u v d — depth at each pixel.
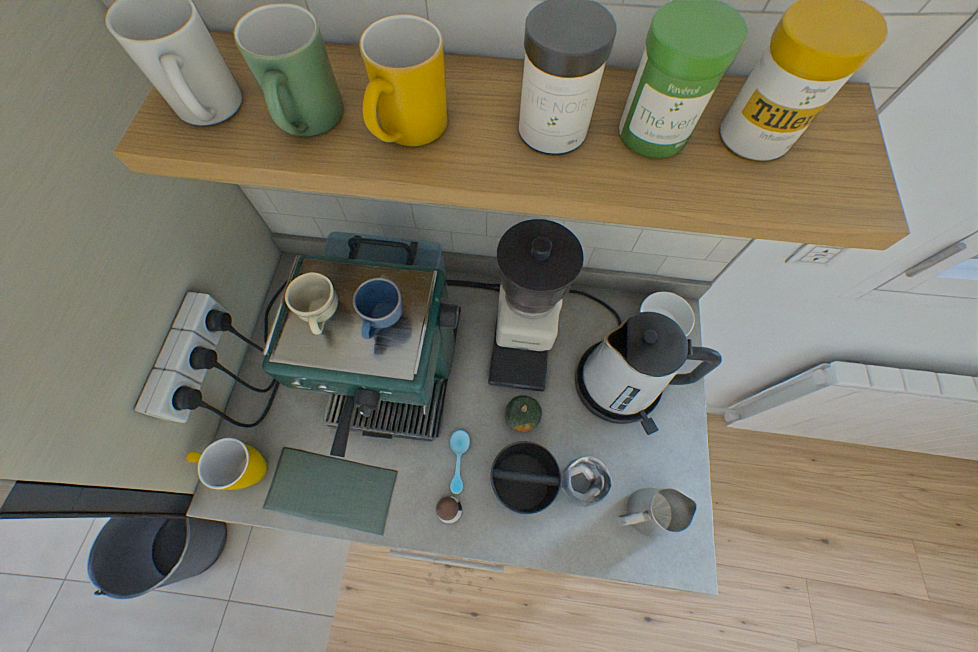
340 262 0.683
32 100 0.510
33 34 0.507
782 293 0.969
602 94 0.526
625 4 0.487
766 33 0.496
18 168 0.502
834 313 1.016
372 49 0.444
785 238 0.471
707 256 0.873
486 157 0.489
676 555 0.797
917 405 1.181
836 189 0.467
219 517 0.830
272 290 1.021
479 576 1.592
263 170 0.486
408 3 0.517
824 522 1.652
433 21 0.531
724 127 0.487
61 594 1.588
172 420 0.731
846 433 1.497
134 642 1.527
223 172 0.498
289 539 1.645
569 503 0.834
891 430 1.403
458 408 0.908
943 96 0.549
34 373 0.541
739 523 1.652
